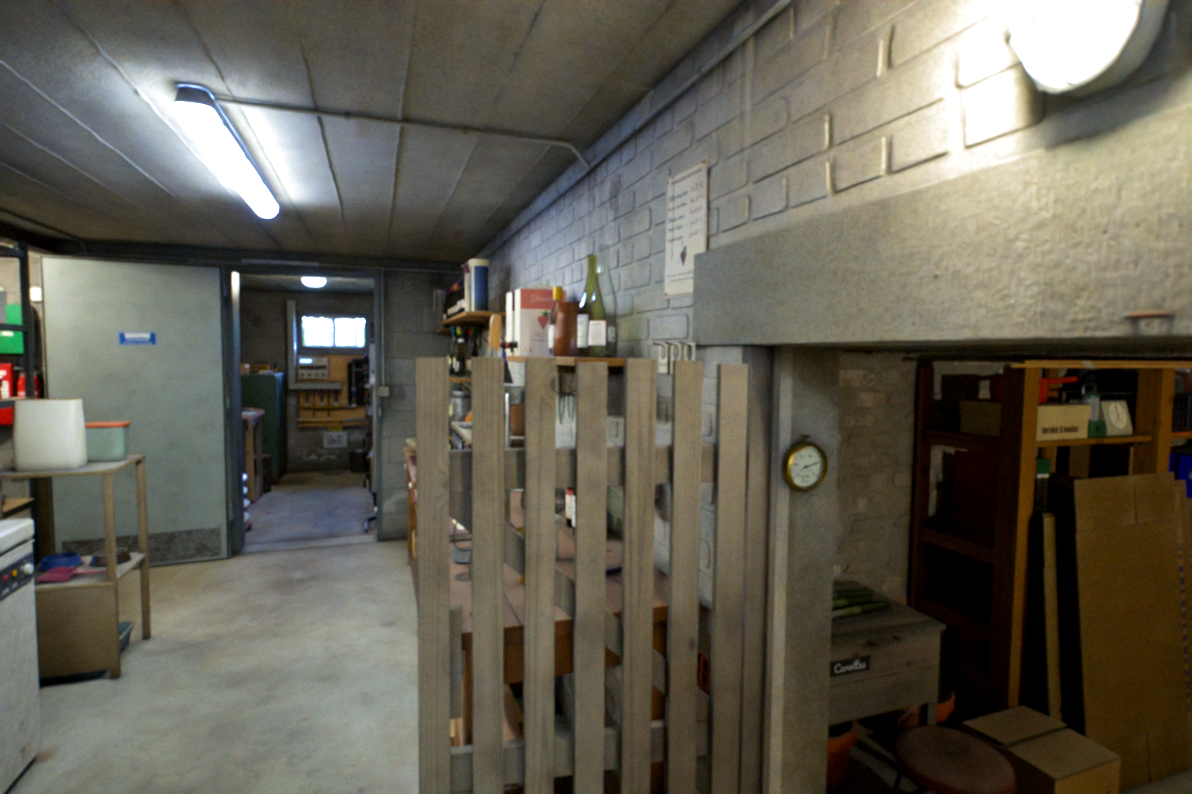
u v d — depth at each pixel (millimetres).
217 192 2798
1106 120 635
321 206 3034
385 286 4707
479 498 1083
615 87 1650
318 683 2744
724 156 1318
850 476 2504
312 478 7149
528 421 1094
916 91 852
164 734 2371
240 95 1722
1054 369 2793
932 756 1789
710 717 1225
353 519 5424
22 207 3115
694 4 1256
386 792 2070
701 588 1435
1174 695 2210
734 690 1219
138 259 4186
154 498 4170
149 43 1440
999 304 736
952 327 796
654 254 1660
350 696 2643
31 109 1838
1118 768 1903
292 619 3395
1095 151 636
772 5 1120
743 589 1268
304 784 2104
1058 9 583
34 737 2181
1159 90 592
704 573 1424
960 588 2515
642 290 1738
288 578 4005
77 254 4059
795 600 1347
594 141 2073
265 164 2366
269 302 7312
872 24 927
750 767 1291
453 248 4242
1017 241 714
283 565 4247
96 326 3987
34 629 2189
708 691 1409
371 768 2188
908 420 2580
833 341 1002
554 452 1108
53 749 2276
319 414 7545
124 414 4075
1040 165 689
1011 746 1944
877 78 922
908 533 2624
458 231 3645
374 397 5411
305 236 3856
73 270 3923
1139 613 2164
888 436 2549
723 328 1318
